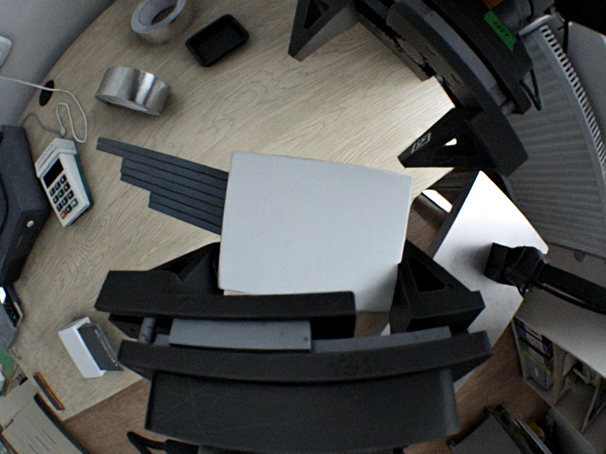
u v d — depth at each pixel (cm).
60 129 38.2
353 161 40.8
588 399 65.6
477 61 8.0
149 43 36.6
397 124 40.0
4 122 33.2
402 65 38.5
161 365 5.9
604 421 39.5
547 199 77.0
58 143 33.5
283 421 5.2
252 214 11.0
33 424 103.8
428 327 9.5
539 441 82.2
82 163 39.6
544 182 74.8
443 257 61.6
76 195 37.0
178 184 12.1
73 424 140.2
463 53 8.0
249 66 38.3
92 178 40.1
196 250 11.7
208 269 11.0
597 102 36.0
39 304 43.7
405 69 38.6
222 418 5.3
